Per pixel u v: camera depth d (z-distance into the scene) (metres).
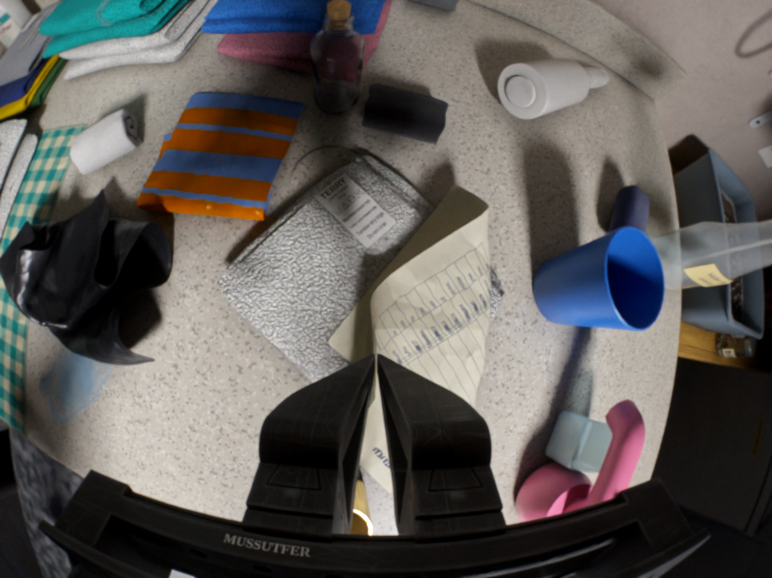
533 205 0.255
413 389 0.094
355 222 0.211
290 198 0.229
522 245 0.250
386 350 0.196
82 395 0.188
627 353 0.256
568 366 0.245
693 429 0.876
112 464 0.186
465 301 0.198
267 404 0.212
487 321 0.200
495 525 0.051
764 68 0.129
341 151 0.238
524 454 0.233
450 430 0.067
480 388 0.233
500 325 0.240
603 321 0.174
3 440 0.759
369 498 0.214
